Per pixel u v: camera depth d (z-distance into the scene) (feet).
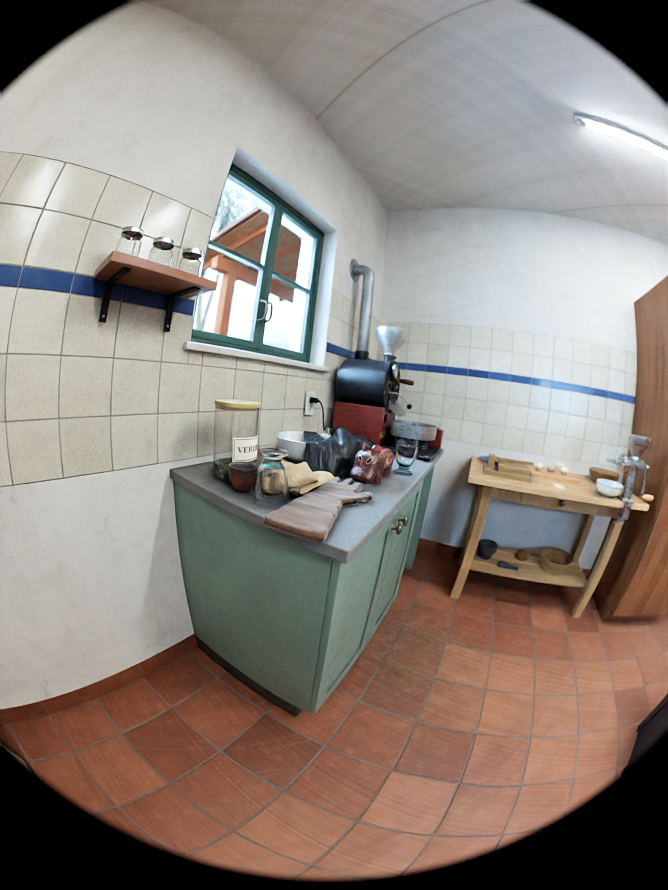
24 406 1.288
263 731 1.815
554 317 4.755
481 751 1.292
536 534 5.117
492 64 1.150
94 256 1.547
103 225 1.508
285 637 2.009
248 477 2.267
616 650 1.909
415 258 6.280
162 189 1.839
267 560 2.022
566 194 3.400
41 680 0.853
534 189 3.787
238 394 3.335
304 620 1.884
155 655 2.323
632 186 1.839
